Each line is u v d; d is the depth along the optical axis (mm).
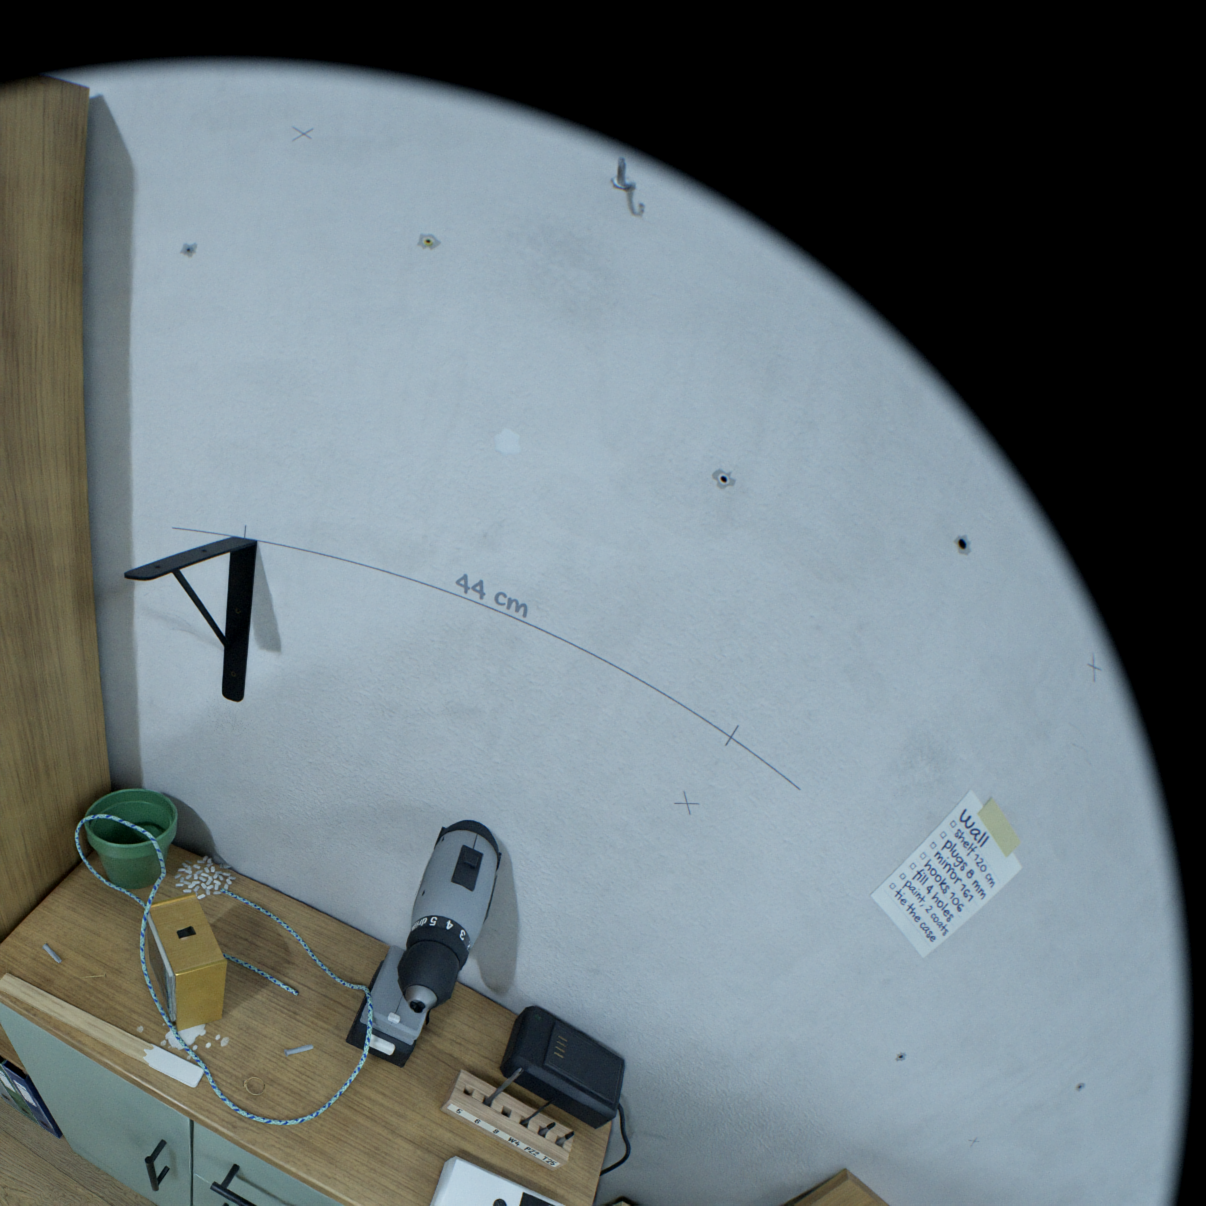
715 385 105
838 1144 456
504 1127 554
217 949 554
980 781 140
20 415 276
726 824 351
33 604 441
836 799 261
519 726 414
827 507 117
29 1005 633
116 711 641
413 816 552
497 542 299
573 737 391
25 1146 1340
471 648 383
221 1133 581
